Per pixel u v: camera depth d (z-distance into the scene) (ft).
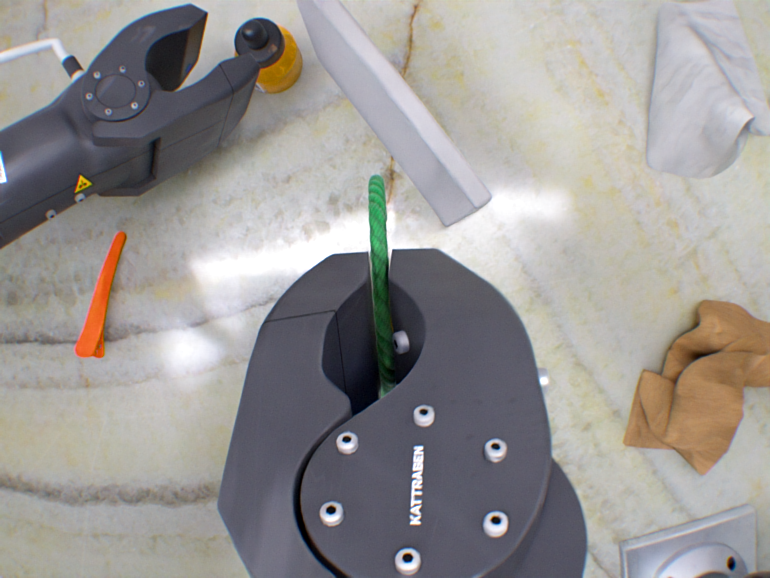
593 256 1.584
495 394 0.400
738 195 1.565
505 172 1.576
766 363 1.379
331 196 1.589
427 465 0.356
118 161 1.149
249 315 1.612
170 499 1.648
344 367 0.536
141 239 1.605
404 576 0.297
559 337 1.599
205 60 1.573
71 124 1.079
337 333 0.507
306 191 1.589
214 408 1.629
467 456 0.359
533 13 1.548
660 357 1.597
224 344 1.618
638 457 1.615
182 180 1.593
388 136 1.369
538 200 1.579
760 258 1.574
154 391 1.630
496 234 1.586
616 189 1.572
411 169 1.407
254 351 0.455
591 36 1.548
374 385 0.623
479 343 0.444
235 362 1.620
